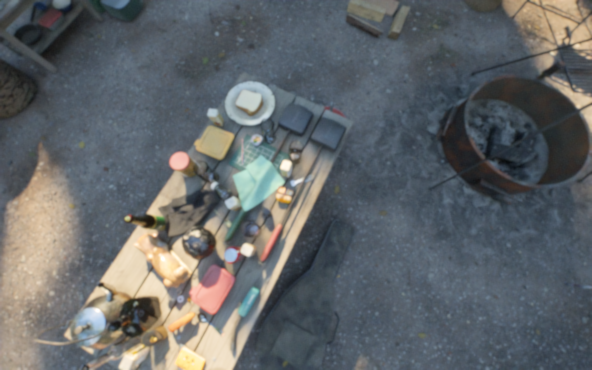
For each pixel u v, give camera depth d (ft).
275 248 3.287
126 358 2.647
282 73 6.927
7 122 6.454
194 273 3.191
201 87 6.787
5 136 6.354
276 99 3.907
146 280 3.170
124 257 3.244
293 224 3.375
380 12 7.218
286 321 4.797
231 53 7.108
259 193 3.403
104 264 5.513
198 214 3.318
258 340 4.748
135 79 6.832
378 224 5.802
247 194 3.411
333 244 5.242
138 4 7.328
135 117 6.526
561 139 5.918
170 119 6.509
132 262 3.227
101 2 7.015
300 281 5.040
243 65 6.992
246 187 3.504
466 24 7.445
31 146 6.263
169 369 2.905
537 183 5.956
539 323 5.249
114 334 2.740
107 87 6.777
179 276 2.968
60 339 5.108
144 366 2.912
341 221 5.376
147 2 7.609
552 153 6.090
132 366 2.662
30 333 5.144
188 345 2.973
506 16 7.548
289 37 7.265
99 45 7.152
